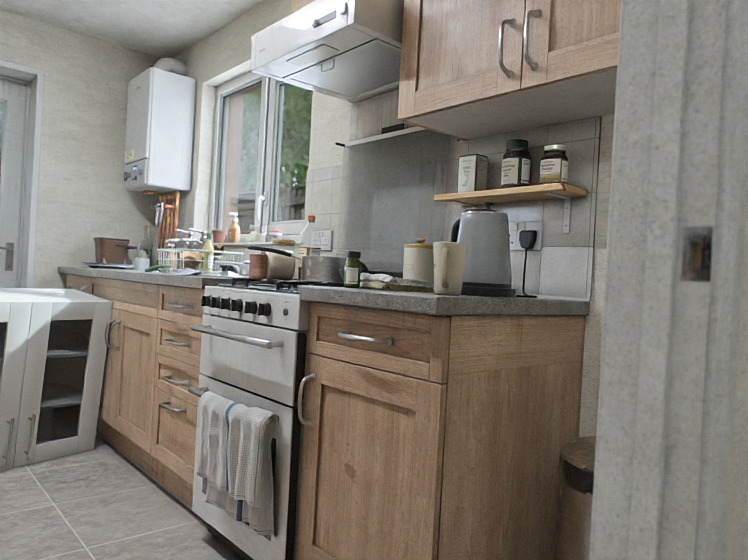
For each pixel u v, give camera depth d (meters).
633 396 0.727
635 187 0.735
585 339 1.604
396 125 2.157
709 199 0.669
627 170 0.743
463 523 1.288
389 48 1.831
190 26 3.398
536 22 1.385
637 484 0.707
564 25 1.337
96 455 2.837
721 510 0.679
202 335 2.012
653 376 0.697
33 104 3.512
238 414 1.644
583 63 1.289
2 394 2.513
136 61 3.818
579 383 1.596
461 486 1.278
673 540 0.685
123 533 2.027
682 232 0.690
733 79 0.665
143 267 3.482
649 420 0.699
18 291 2.742
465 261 1.337
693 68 0.688
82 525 2.072
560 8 1.347
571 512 1.256
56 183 3.537
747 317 0.759
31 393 2.616
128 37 3.613
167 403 2.283
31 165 3.487
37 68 3.446
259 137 3.174
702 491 0.669
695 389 0.673
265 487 1.625
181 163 3.561
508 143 1.701
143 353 2.550
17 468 2.601
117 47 3.737
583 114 1.586
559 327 1.517
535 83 1.380
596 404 1.573
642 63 0.734
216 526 1.880
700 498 0.670
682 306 0.687
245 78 3.321
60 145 3.543
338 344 1.505
